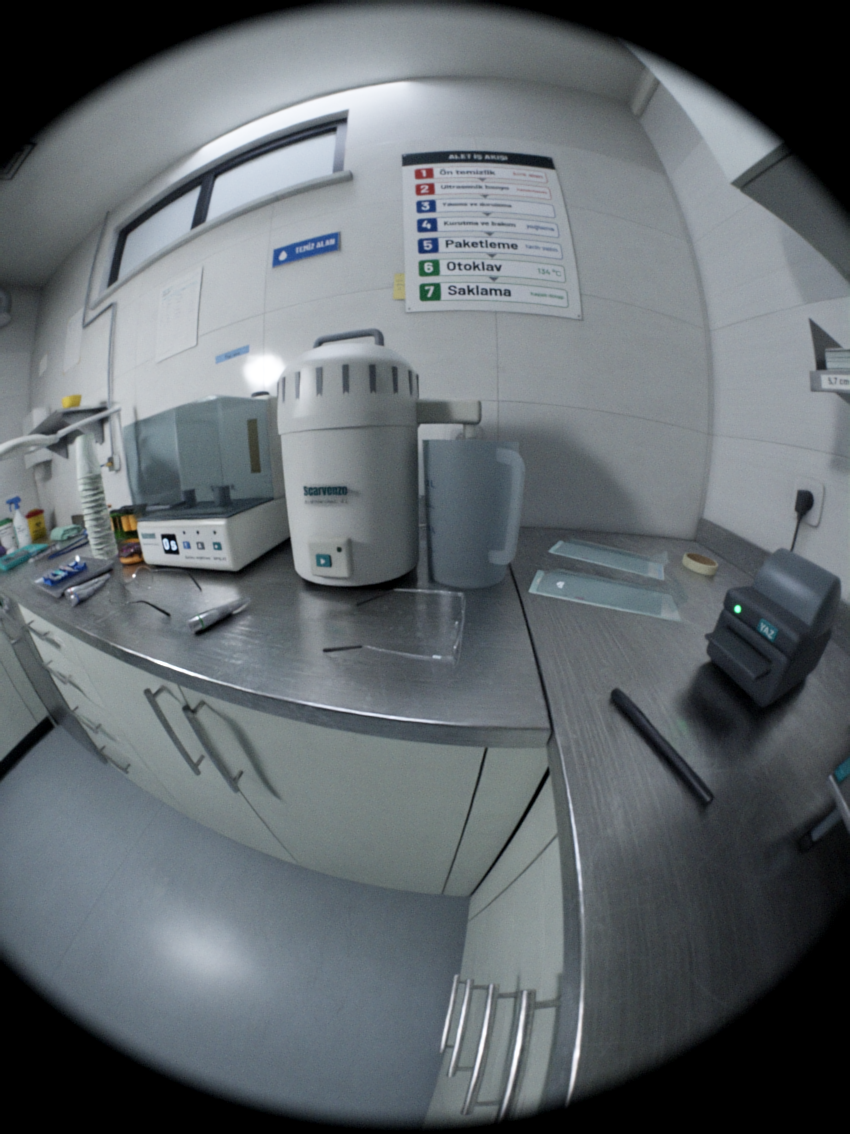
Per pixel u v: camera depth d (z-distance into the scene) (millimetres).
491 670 298
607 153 268
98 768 806
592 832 135
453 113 293
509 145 342
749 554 455
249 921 466
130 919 306
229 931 414
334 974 353
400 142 383
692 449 600
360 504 411
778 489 361
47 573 521
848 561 179
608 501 705
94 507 579
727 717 182
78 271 586
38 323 706
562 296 539
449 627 373
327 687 281
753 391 377
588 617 375
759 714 167
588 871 111
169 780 559
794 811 65
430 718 246
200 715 366
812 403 213
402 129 352
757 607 191
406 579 500
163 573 536
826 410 181
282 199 502
